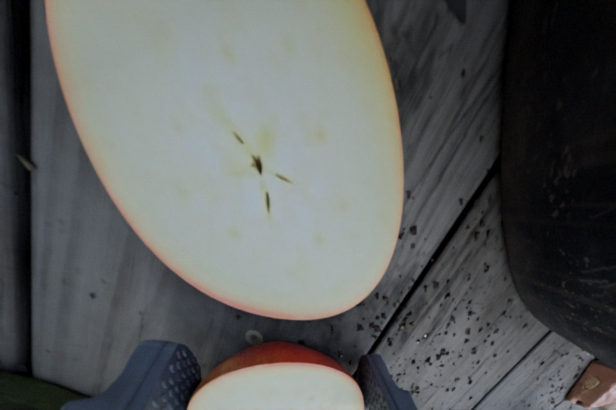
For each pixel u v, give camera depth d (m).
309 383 0.083
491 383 0.184
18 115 0.056
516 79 0.069
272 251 0.056
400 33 0.065
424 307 0.122
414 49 0.068
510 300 0.137
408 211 0.092
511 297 0.137
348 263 0.062
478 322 0.141
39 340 0.079
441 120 0.079
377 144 0.053
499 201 0.102
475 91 0.078
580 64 0.052
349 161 0.053
